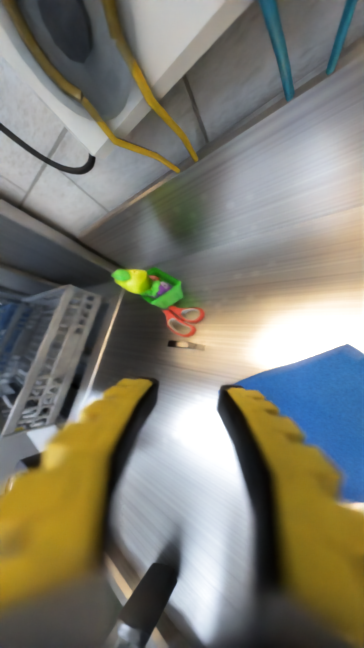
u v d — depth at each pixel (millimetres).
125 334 385
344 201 204
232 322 248
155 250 356
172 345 227
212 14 80
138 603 162
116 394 69
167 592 169
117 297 462
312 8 105
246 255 274
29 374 374
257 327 226
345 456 138
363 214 201
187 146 155
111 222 290
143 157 200
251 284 252
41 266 464
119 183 236
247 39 118
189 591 174
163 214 258
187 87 143
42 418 434
